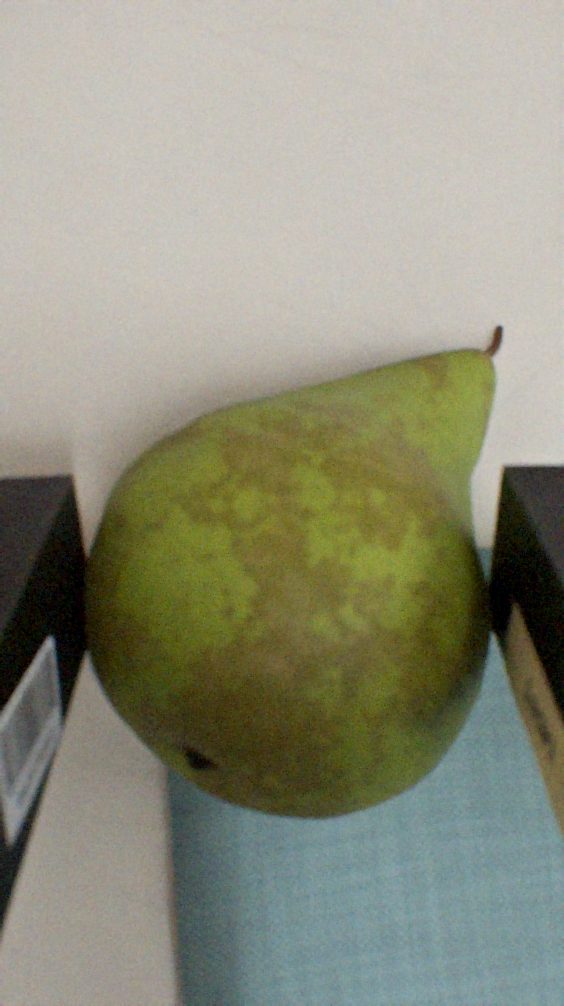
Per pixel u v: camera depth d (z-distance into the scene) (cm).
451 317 17.5
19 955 13.7
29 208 16.8
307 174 17.9
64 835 14.2
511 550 11.2
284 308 17.1
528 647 10.4
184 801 14.5
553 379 17.5
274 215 17.5
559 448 17.2
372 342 17.2
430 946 14.4
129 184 17.3
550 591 9.6
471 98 18.9
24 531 10.4
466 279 17.8
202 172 17.5
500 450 17.0
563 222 18.5
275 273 17.2
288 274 17.3
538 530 10.1
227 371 16.6
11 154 17.1
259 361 16.7
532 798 15.2
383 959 14.3
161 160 17.5
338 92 18.5
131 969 13.9
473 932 14.6
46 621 10.2
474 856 14.9
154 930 14.1
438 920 14.5
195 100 17.9
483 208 18.3
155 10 18.3
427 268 17.7
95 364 16.3
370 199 17.9
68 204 17.0
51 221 16.8
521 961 14.6
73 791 14.4
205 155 17.6
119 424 16.0
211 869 14.3
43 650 10.0
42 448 15.7
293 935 14.2
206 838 14.4
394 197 18.0
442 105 18.7
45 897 14.0
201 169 17.6
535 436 17.2
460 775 15.2
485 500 16.7
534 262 18.1
